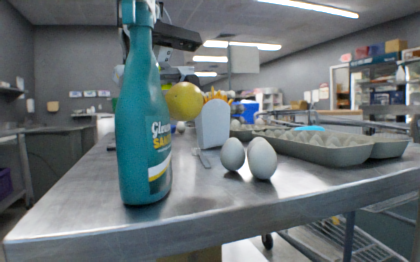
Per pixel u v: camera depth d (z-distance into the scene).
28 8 3.795
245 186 0.321
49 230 0.207
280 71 9.277
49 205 0.267
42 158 2.027
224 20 5.173
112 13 4.464
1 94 3.261
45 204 0.270
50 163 2.033
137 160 0.257
